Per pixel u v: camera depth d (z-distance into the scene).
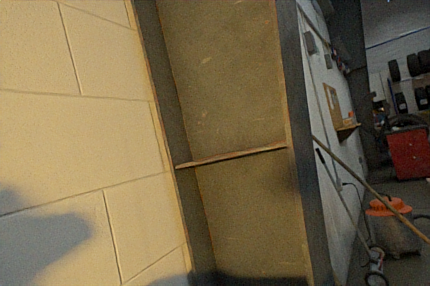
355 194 4.025
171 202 0.785
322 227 0.741
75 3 0.662
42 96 0.549
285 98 0.596
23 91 0.523
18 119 0.506
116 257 0.608
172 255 0.747
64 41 0.616
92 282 0.555
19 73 0.525
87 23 0.677
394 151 5.167
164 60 0.827
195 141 0.829
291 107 0.619
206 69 0.791
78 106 0.607
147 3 0.818
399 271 2.353
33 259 0.481
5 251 0.452
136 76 0.776
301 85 0.725
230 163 0.780
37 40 0.567
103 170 0.624
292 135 0.601
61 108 0.575
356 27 6.694
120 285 0.603
